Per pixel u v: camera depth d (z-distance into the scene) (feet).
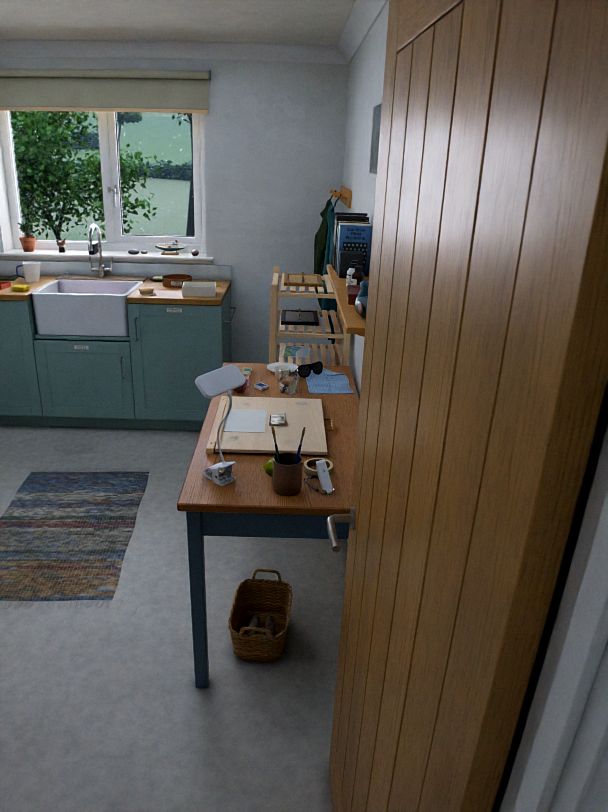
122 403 12.612
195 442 12.582
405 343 2.946
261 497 5.898
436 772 2.257
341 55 11.802
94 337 12.152
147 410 12.665
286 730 6.291
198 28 10.317
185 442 12.565
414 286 2.777
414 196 2.790
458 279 2.132
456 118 2.157
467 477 2.009
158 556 8.987
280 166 12.719
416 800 2.541
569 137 1.326
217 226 13.191
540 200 1.476
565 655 1.481
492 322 1.803
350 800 4.421
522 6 1.570
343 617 5.021
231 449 6.686
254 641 6.954
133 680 6.821
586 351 1.342
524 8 1.557
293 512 5.783
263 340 14.214
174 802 5.499
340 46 11.351
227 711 6.487
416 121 2.756
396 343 3.152
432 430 2.445
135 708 6.466
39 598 7.995
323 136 12.493
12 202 13.440
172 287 12.614
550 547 1.550
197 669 6.646
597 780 1.390
